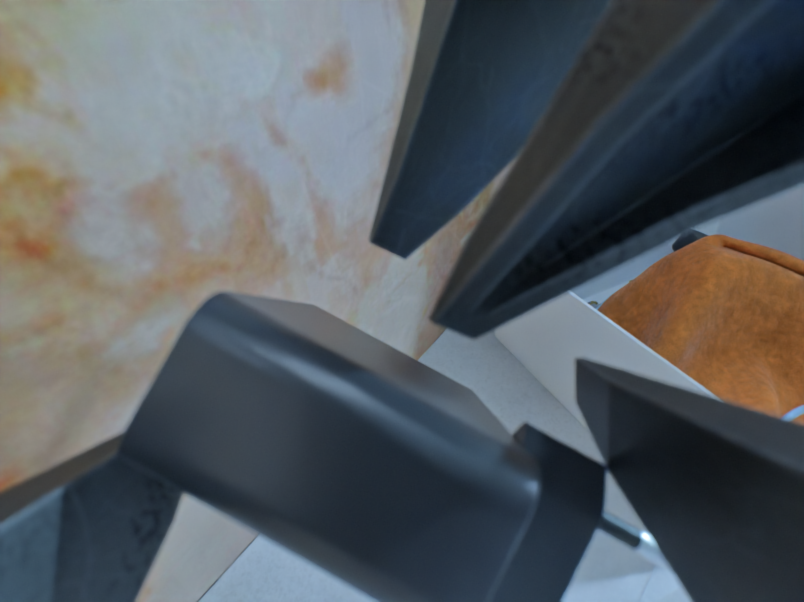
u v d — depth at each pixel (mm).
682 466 65
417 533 65
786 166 63
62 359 206
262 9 233
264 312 74
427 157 97
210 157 233
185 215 232
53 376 205
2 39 162
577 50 104
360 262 356
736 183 66
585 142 56
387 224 100
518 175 64
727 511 58
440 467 66
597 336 342
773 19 60
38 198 182
